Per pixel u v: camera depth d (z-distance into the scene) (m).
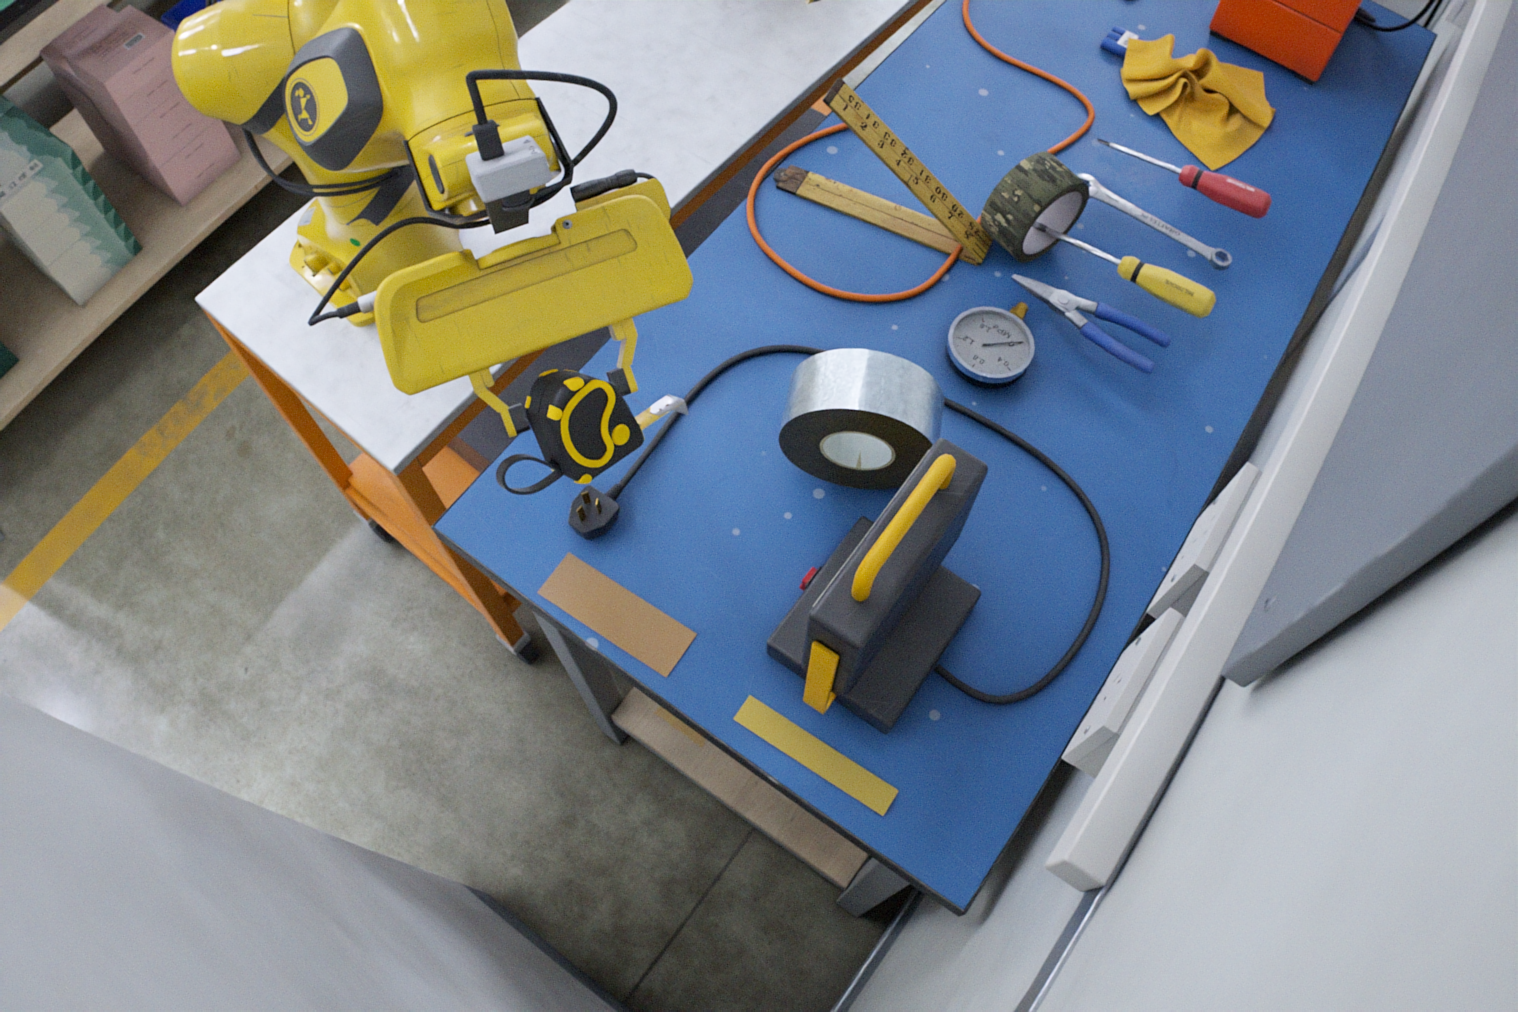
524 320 0.626
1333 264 1.175
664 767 1.586
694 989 1.436
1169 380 0.959
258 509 1.790
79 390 1.912
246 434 1.861
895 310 0.995
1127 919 0.421
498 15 0.584
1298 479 0.574
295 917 0.568
